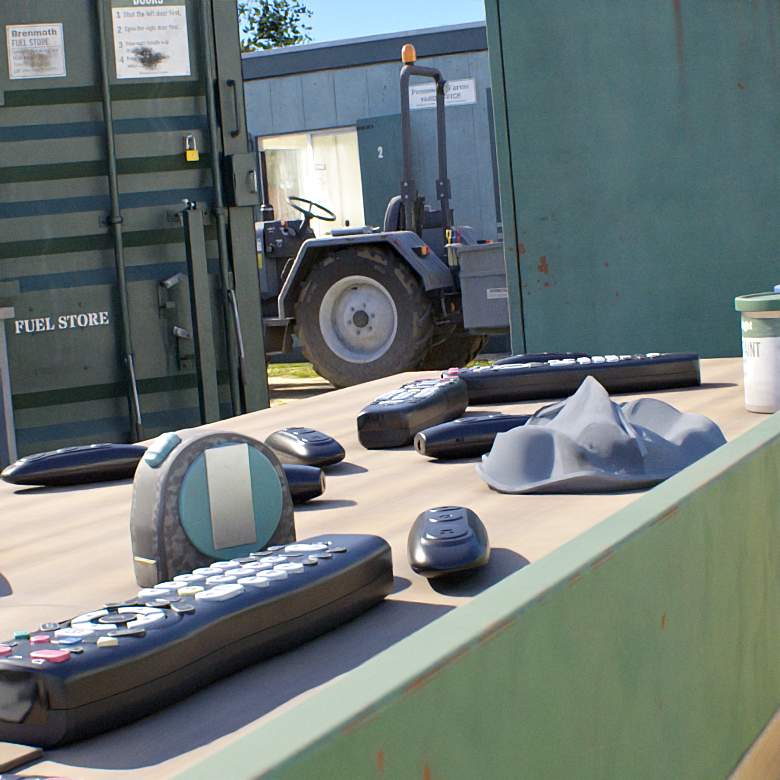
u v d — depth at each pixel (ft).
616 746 1.178
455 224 46.127
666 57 6.631
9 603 2.510
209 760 0.763
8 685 1.731
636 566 1.231
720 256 6.633
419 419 4.032
